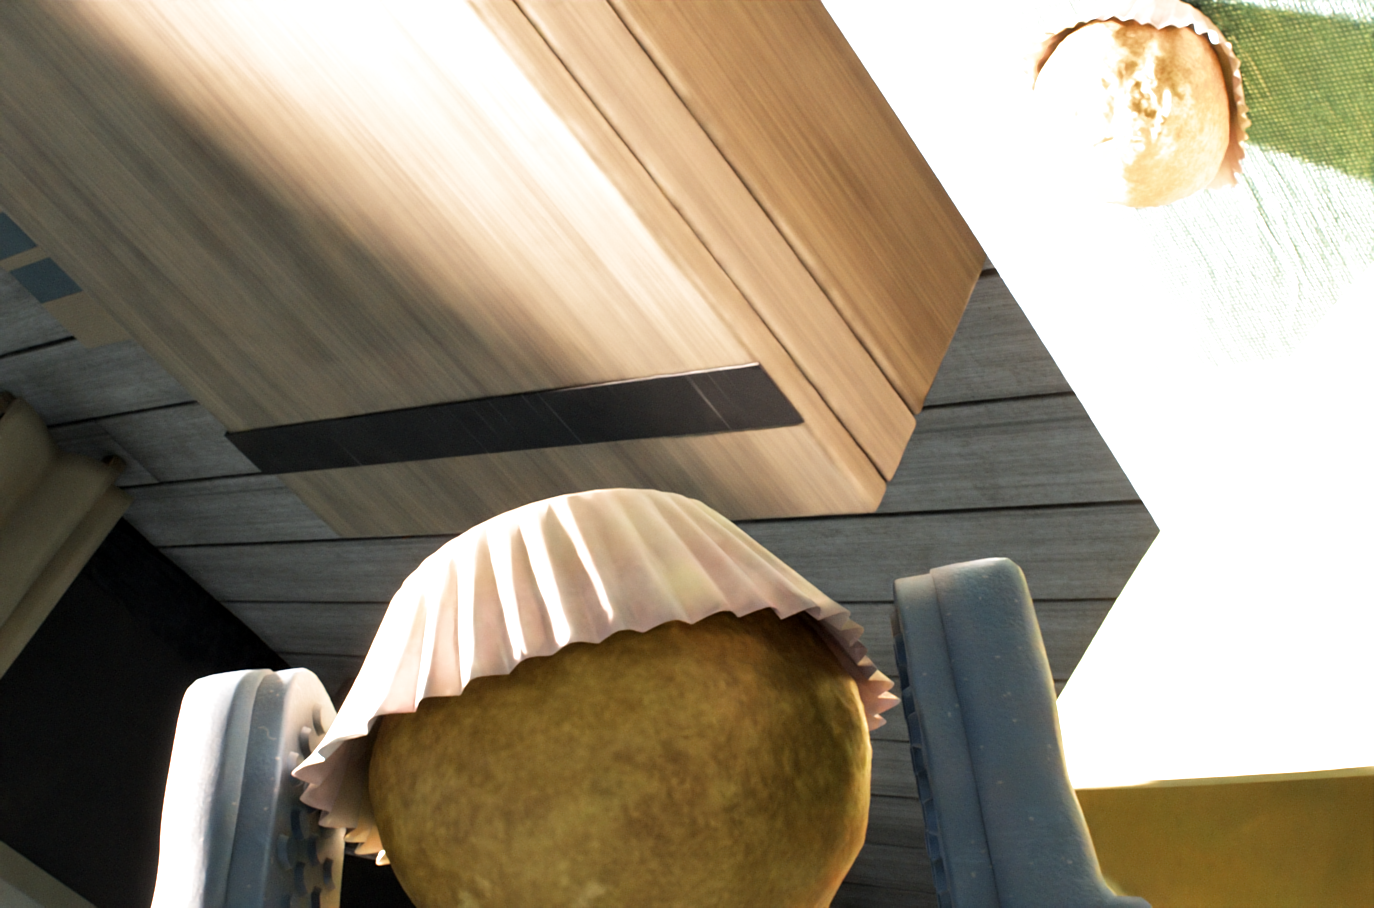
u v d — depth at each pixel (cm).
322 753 13.2
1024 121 40.5
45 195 88.7
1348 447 32.0
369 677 13.8
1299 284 40.6
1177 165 34.5
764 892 13.2
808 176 76.6
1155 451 48.9
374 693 13.6
